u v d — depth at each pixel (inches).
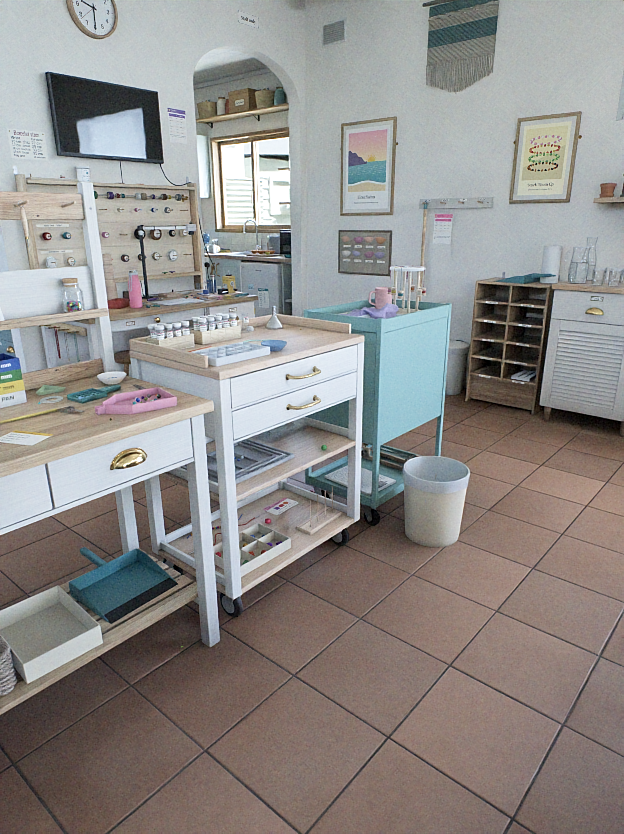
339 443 84.16
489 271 163.38
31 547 92.29
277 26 173.40
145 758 56.06
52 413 56.96
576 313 134.95
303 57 183.85
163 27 146.19
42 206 61.36
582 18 133.61
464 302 170.71
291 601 78.93
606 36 131.52
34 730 59.20
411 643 71.03
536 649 69.93
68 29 129.33
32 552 90.89
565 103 140.32
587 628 73.45
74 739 58.15
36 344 138.94
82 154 135.20
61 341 141.35
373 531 96.47
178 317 140.46
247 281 233.10
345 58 175.42
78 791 52.86
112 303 134.03
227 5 158.86
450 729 59.06
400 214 176.92
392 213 177.93
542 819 50.18
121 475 55.47
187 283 168.52
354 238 188.73
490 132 153.46
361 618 75.63
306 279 207.41
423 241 171.55
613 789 52.78
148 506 79.48
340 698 62.95
